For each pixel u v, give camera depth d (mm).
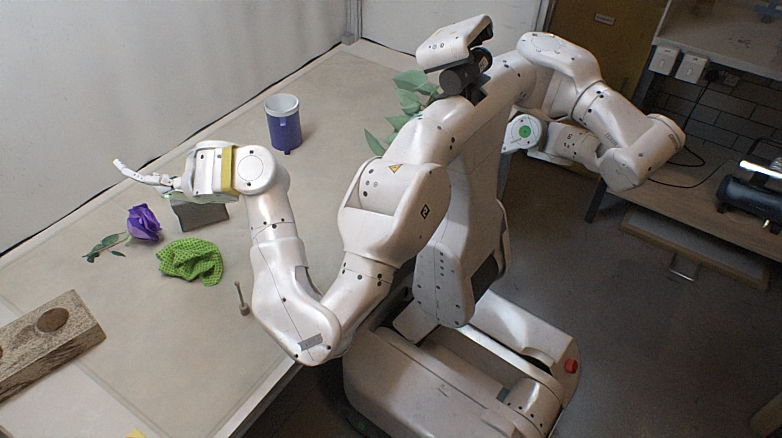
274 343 1118
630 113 983
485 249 1190
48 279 1222
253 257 841
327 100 1784
